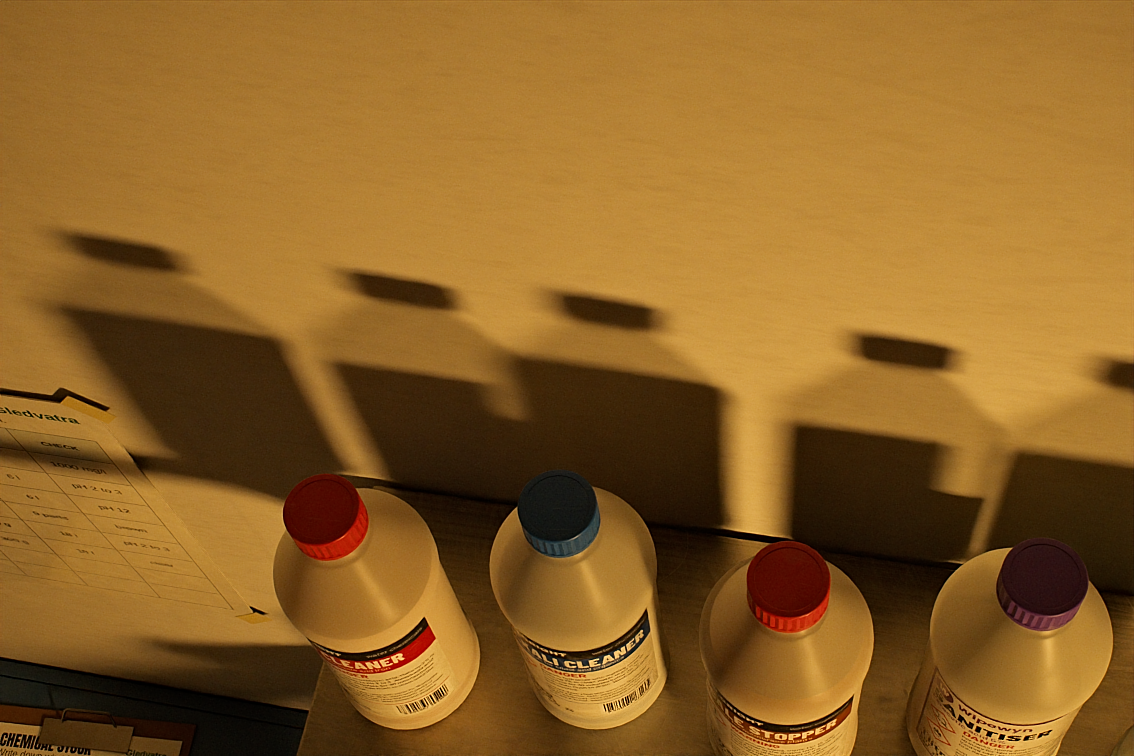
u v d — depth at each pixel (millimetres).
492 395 914
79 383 1019
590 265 767
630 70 631
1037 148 623
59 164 783
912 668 962
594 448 950
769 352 806
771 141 653
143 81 705
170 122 730
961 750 854
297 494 784
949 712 823
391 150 714
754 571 741
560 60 634
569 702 912
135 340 945
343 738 976
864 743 943
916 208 673
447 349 874
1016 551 733
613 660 853
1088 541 927
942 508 927
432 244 779
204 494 1153
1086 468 848
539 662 866
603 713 925
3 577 1429
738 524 1007
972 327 747
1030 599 722
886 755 938
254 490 1125
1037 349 753
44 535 1296
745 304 770
